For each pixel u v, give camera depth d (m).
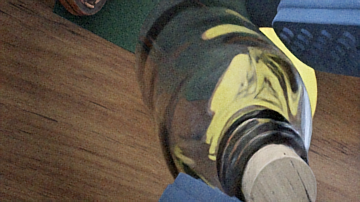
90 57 0.302
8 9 0.276
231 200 0.147
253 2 0.363
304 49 0.182
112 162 0.312
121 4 0.312
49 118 0.289
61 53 0.293
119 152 0.314
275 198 0.157
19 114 0.280
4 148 0.276
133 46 0.317
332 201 0.424
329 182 0.421
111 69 0.310
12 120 0.278
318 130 0.413
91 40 0.303
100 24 0.305
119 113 0.314
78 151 0.299
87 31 0.301
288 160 0.156
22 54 0.280
